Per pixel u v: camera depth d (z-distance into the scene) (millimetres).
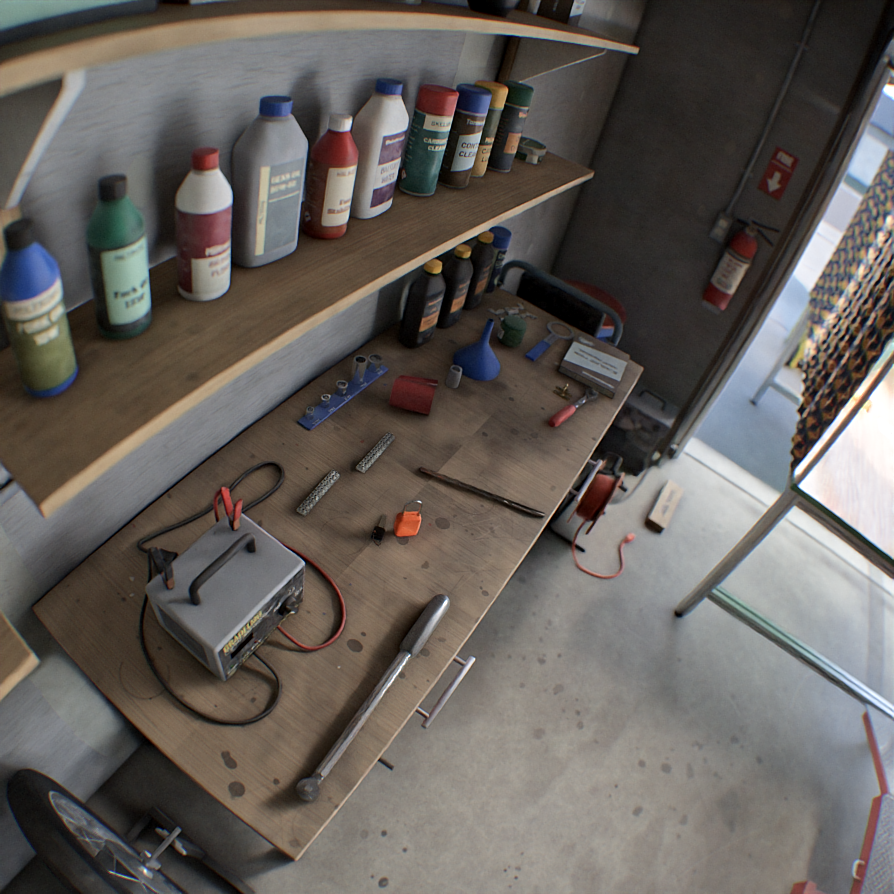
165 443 963
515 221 1861
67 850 660
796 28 1400
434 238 877
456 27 545
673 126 1918
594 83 1716
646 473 2698
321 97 796
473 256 1510
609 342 1712
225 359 599
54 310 457
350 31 740
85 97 465
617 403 1503
